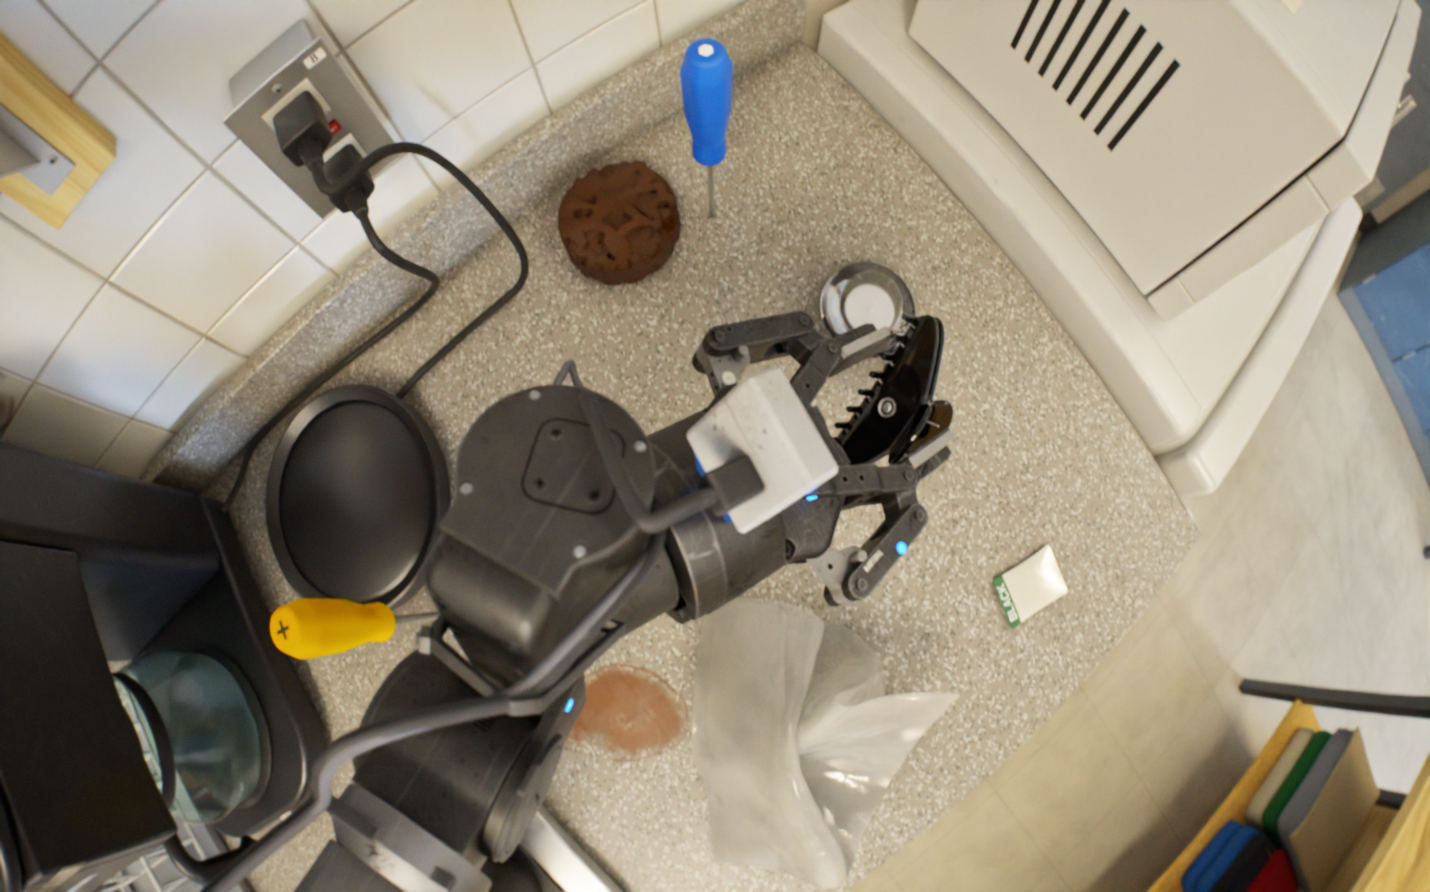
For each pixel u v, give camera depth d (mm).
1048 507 452
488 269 506
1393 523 1276
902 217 515
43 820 116
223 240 333
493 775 159
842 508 304
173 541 349
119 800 173
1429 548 1209
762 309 495
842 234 511
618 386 480
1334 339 1445
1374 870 392
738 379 480
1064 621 429
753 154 531
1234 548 1294
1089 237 501
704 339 292
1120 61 357
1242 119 292
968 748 406
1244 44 259
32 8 125
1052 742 1196
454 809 150
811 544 265
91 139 193
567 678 160
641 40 477
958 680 421
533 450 175
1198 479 458
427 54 351
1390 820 659
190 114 250
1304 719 937
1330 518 1297
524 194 499
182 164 267
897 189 522
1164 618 1259
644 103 505
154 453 404
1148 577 435
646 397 477
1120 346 477
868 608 436
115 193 238
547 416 183
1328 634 1206
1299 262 518
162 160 253
